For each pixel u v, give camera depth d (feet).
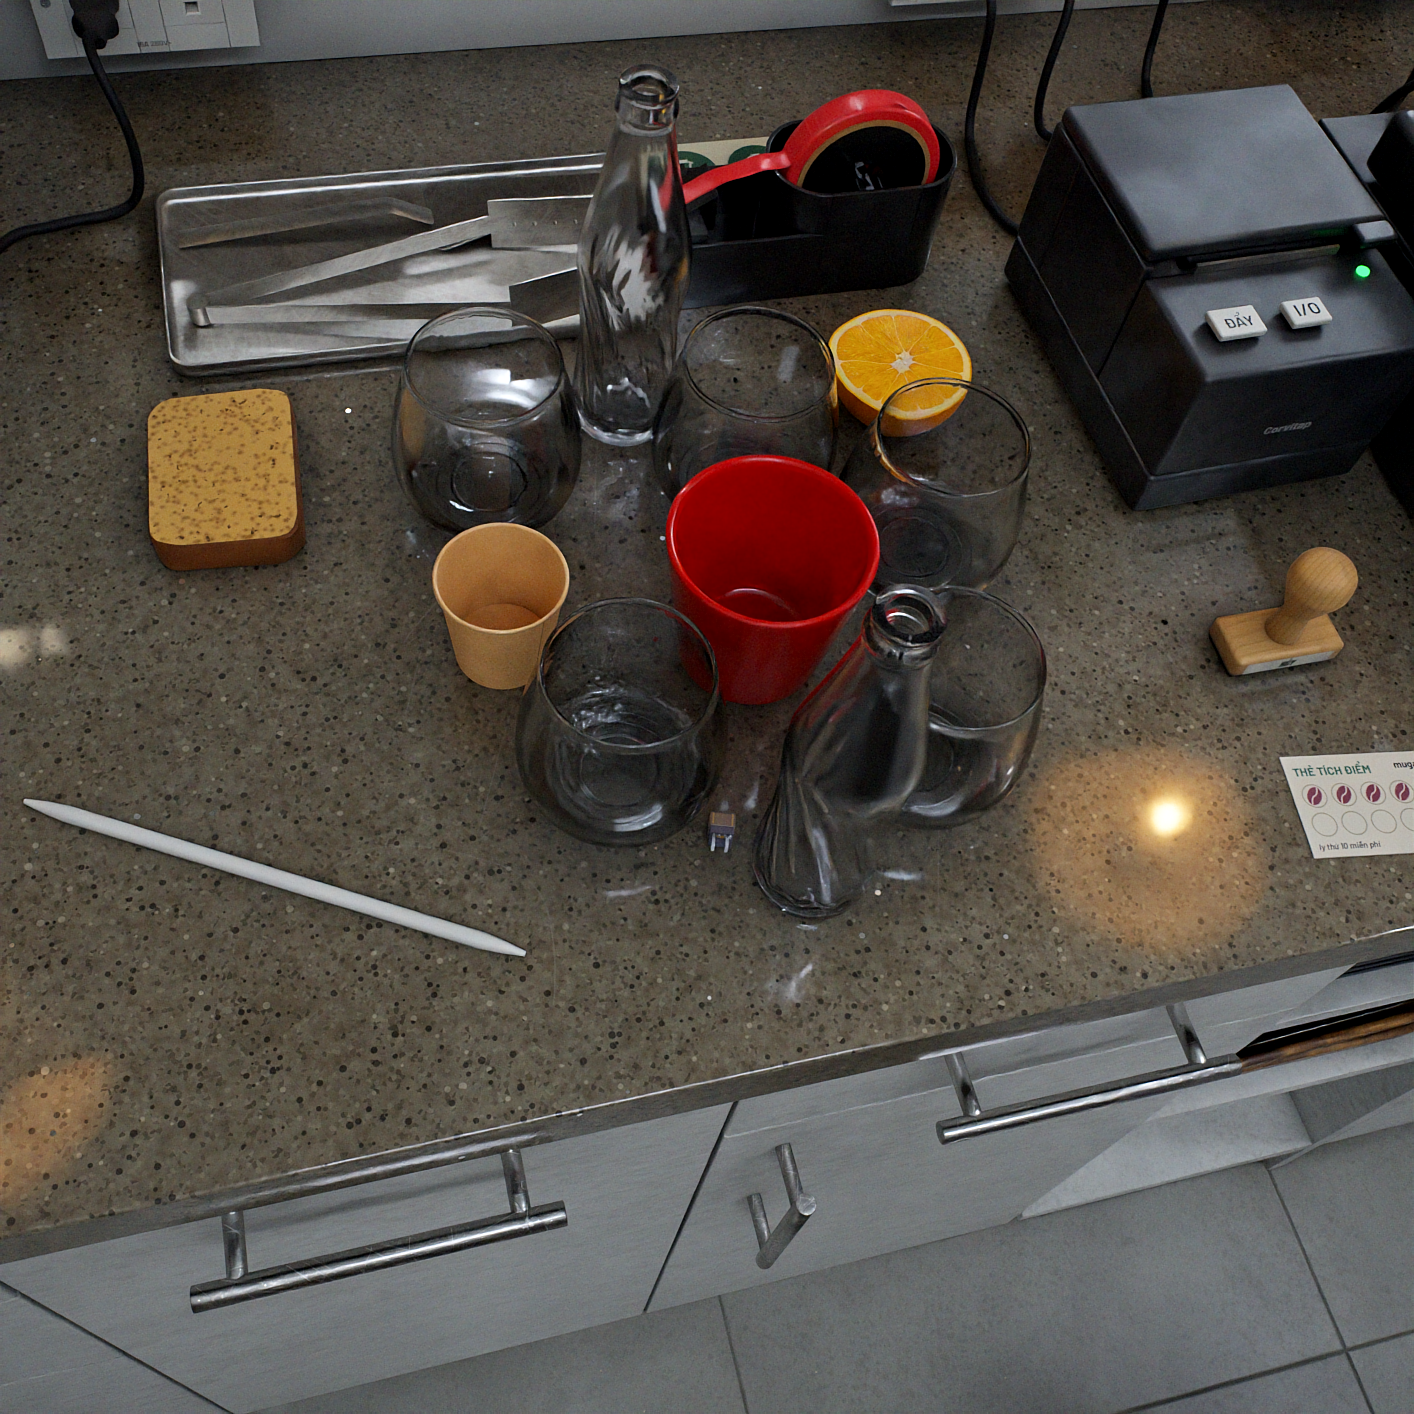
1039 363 2.797
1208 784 2.347
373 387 2.602
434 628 2.355
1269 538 2.627
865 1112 2.716
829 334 2.781
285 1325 3.124
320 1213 2.374
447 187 2.850
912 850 2.234
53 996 1.991
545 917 2.119
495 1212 2.681
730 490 2.248
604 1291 3.786
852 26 3.284
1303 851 2.301
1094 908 2.214
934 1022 2.096
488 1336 3.965
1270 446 2.538
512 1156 2.248
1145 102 2.586
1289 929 2.228
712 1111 2.426
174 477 2.376
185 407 2.453
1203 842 2.291
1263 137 2.568
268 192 2.807
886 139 2.633
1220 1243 4.908
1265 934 2.220
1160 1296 4.800
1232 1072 2.500
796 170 2.654
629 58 3.148
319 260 2.736
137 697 2.238
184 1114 1.928
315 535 2.425
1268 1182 5.031
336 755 2.220
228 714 2.238
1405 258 2.581
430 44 3.076
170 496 2.356
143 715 2.223
